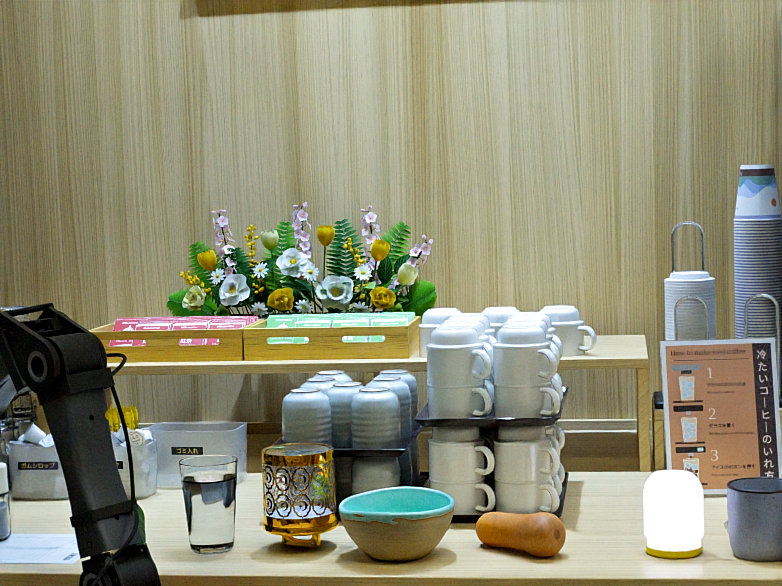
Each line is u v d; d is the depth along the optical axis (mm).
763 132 2736
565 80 2784
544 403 2103
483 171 2822
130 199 2935
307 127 2868
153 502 2321
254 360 2547
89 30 2919
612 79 2770
